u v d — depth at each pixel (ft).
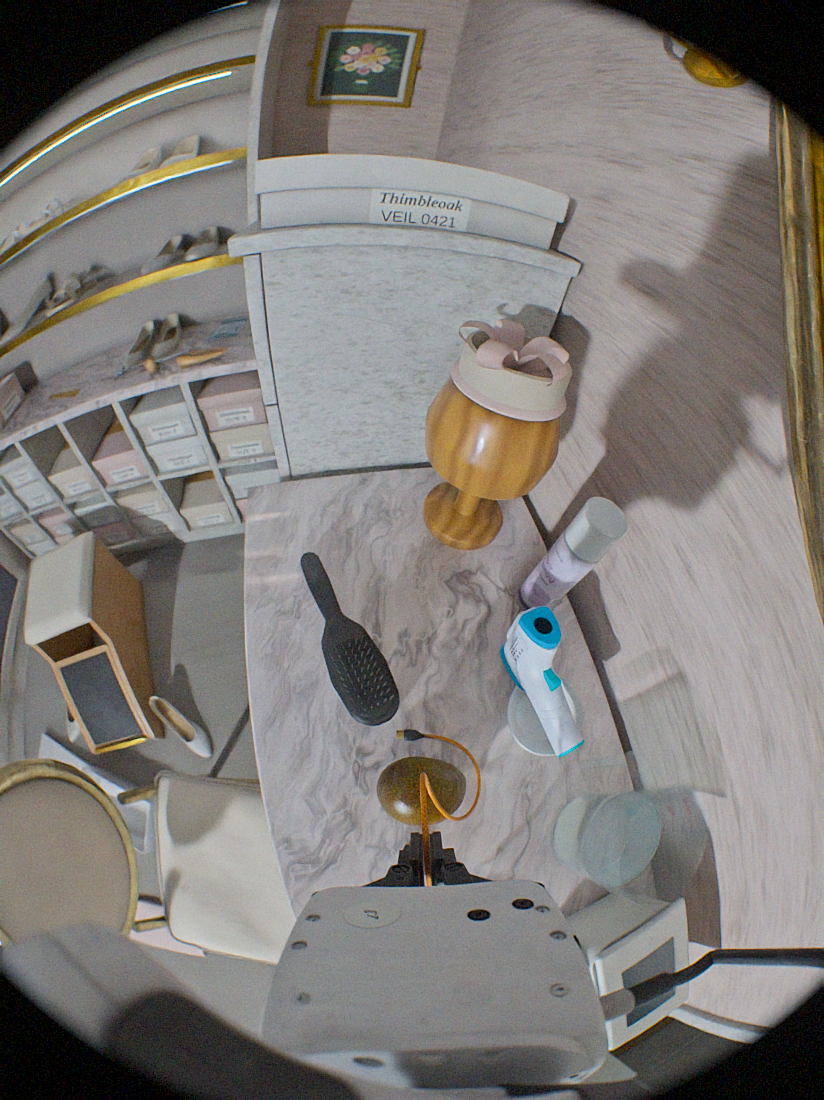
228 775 2.869
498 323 1.027
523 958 0.176
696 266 0.587
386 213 0.825
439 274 1.025
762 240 0.329
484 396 0.978
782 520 0.592
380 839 0.967
